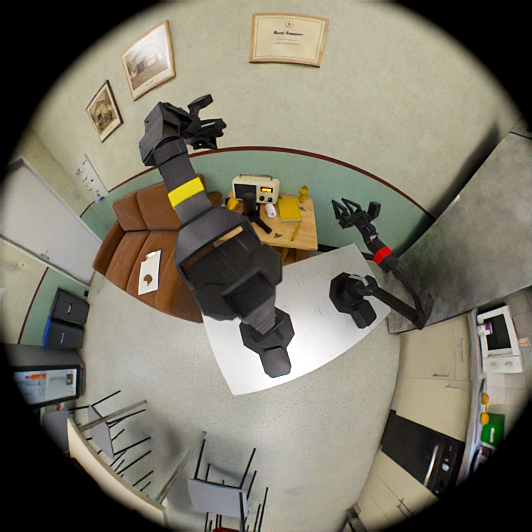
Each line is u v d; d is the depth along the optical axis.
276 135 0.492
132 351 0.587
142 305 0.871
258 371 0.411
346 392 0.688
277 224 0.698
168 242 0.761
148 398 0.368
